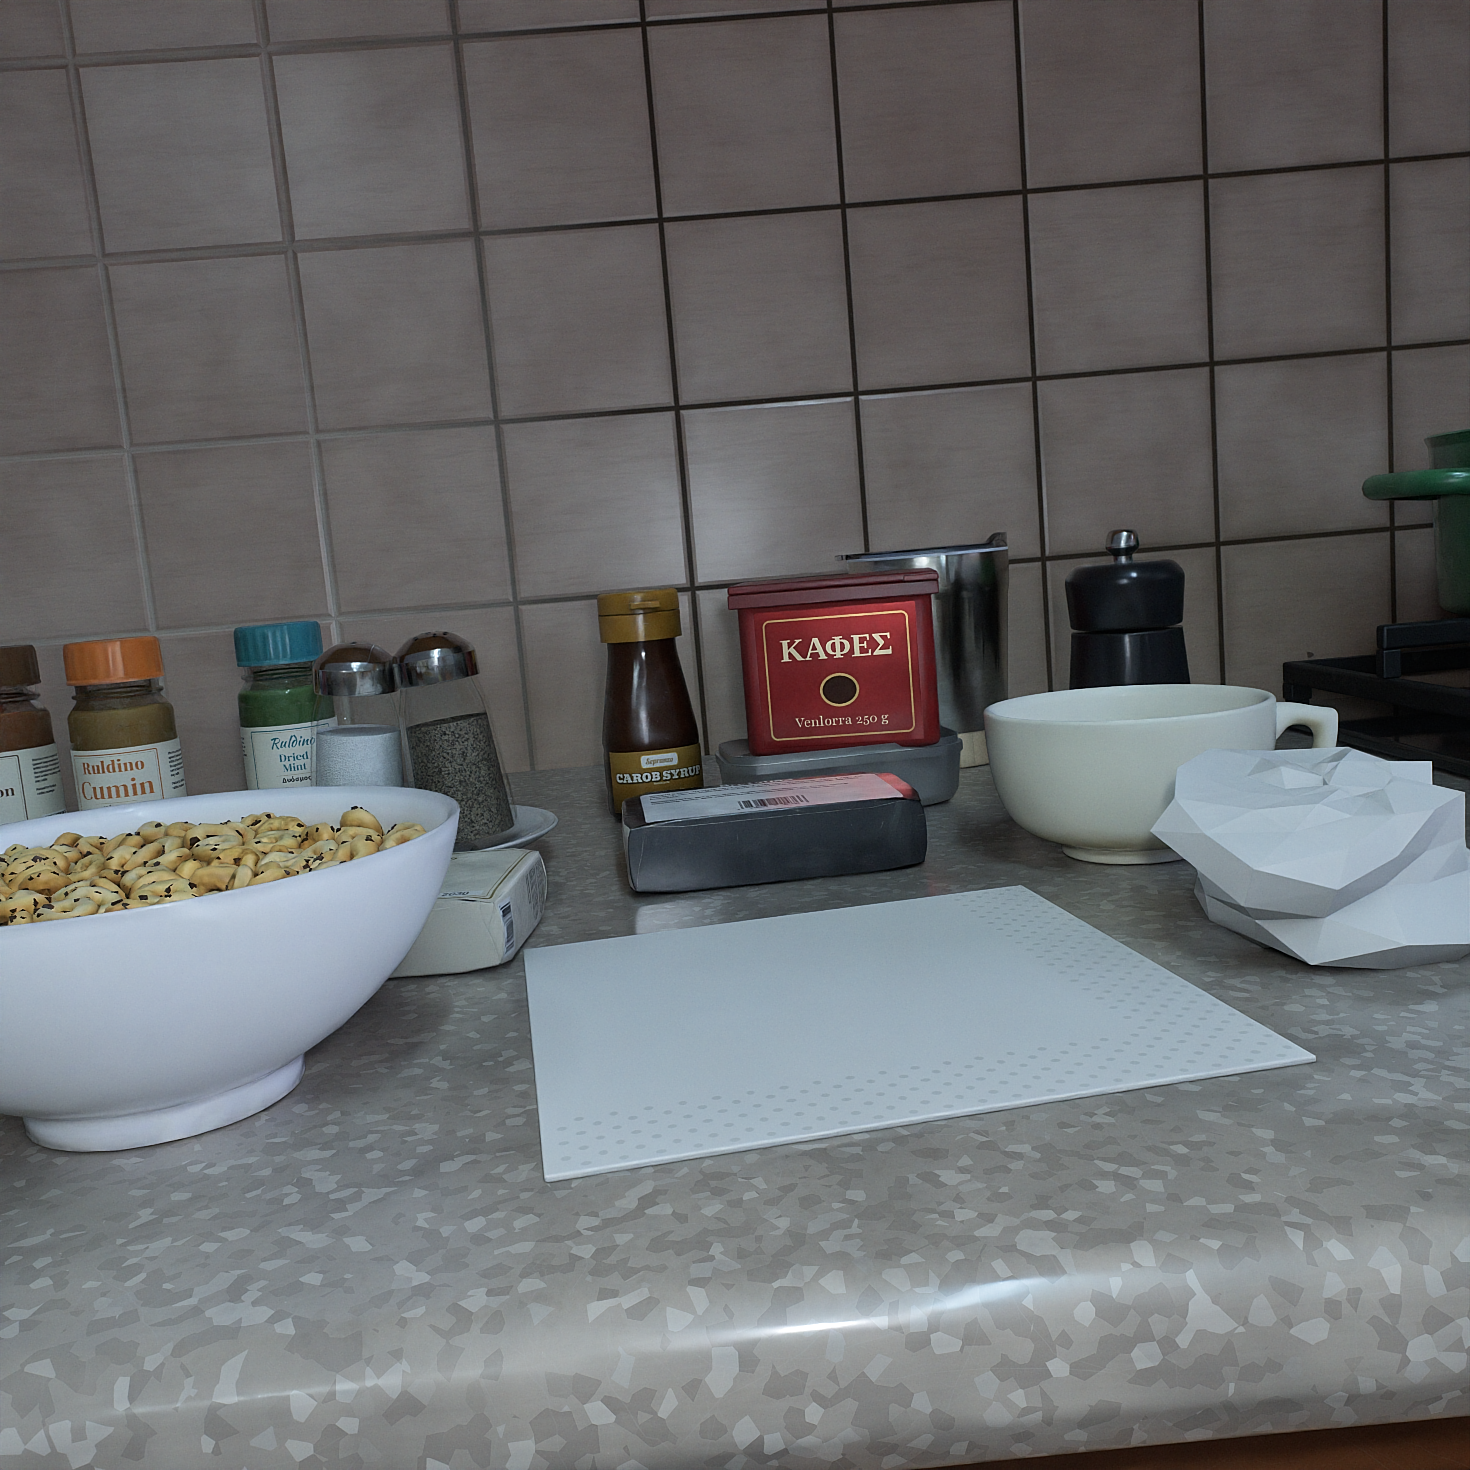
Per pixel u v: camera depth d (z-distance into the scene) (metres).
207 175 0.772
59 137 0.766
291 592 0.802
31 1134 0.310
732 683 0.819
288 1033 0.294
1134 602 0.565
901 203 0.789
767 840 0.488
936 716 0.598
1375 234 0.803
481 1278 0.234
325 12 0.764
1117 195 0.794
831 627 0.594
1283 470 0.817
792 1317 0.221
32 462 0.787
